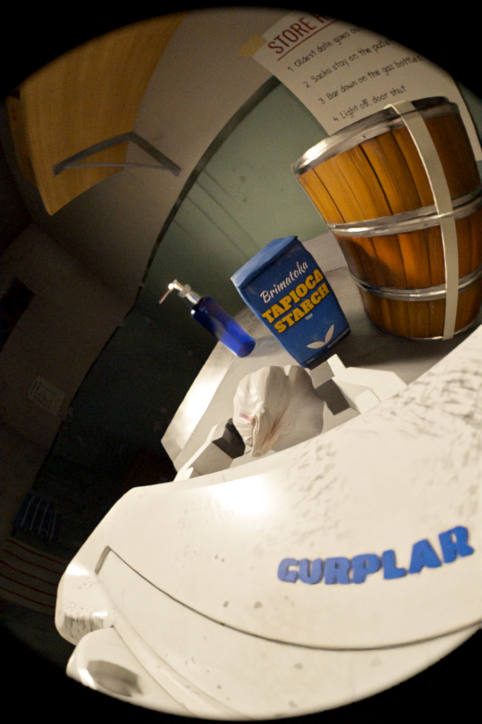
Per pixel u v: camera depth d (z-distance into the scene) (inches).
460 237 2.01
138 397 55.18
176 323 47.15
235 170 9.30
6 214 14.09
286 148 6.62
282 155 7.17
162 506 1.97
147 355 56.69
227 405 12.13
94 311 44.90
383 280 4.84
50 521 15.31
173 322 47.62
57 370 38.56
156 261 25.02
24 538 8.93
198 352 63.03
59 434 38.16
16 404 29.24
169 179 11.34
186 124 6.15
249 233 14.57
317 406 2.96
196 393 16.32
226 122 5.78
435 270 3.13
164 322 51.63
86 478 38.37
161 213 15.69
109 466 47.90
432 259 2.96
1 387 25.88
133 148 8.26
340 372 2.38
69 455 39.56
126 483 45.31
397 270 4.08
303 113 4.08
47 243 31.05
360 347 7.59
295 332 7.58
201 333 44.70
